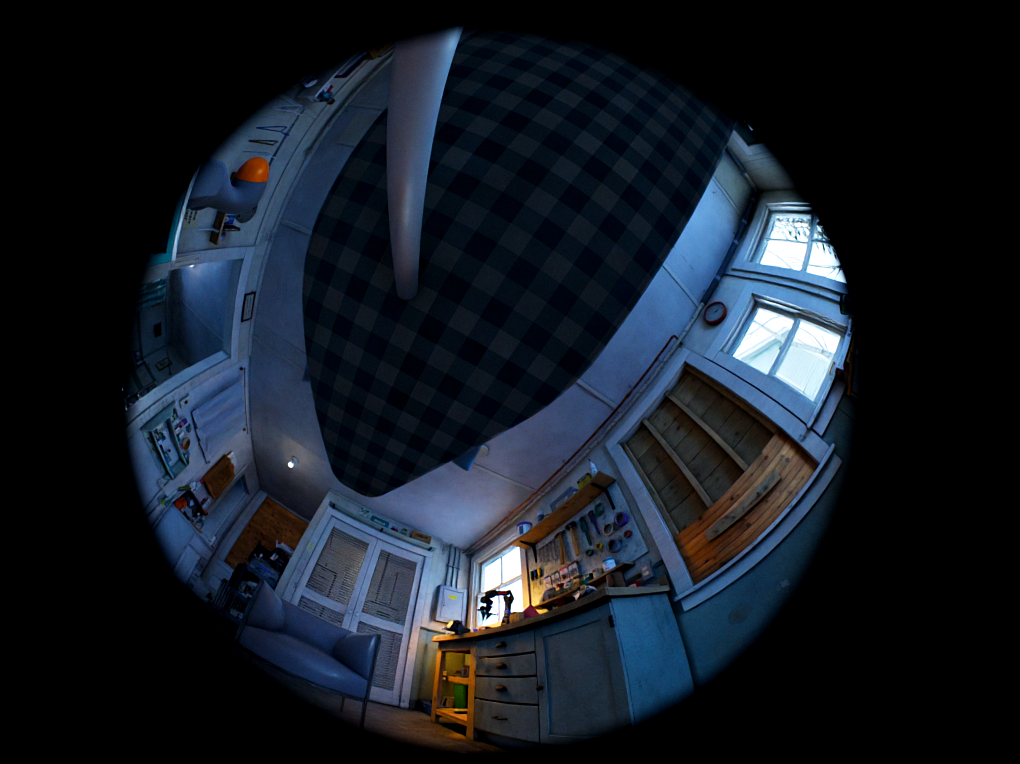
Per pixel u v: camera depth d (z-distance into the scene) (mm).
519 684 624
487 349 265
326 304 240
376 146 159
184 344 1699
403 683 1098
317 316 245
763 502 639
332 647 742
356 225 202
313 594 1479
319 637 745
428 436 317
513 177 184
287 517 2889
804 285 597
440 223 207
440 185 188
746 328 1156
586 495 1786
